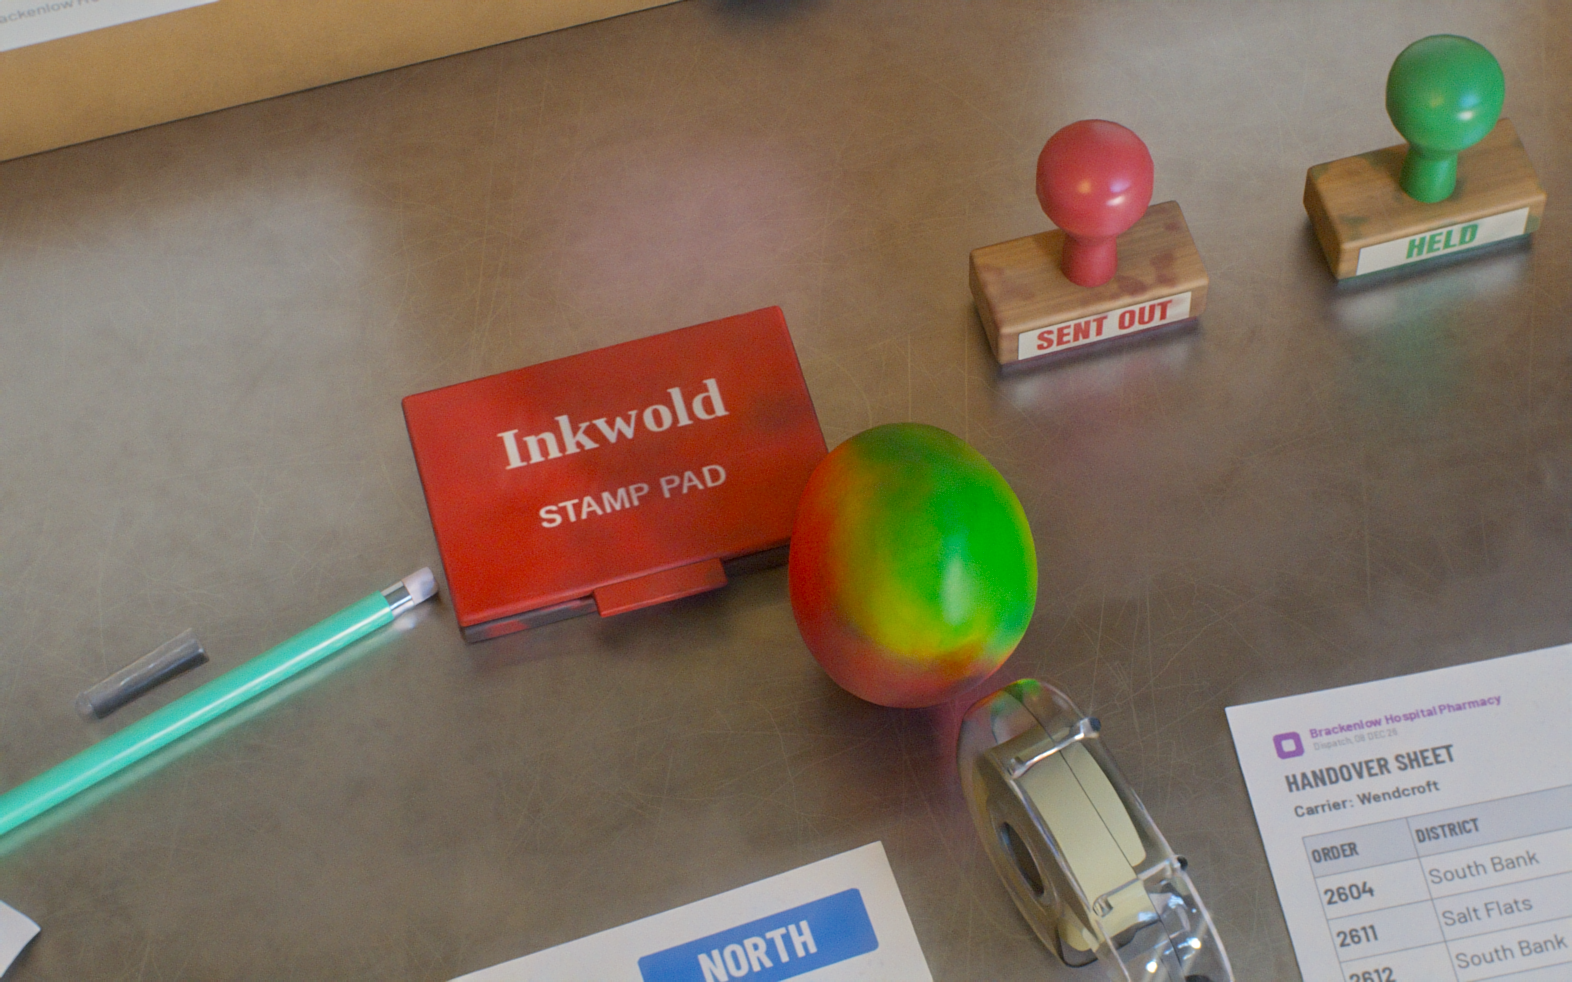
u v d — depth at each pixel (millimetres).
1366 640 982
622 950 941
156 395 1034
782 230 1056
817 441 1002
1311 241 1048
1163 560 996
